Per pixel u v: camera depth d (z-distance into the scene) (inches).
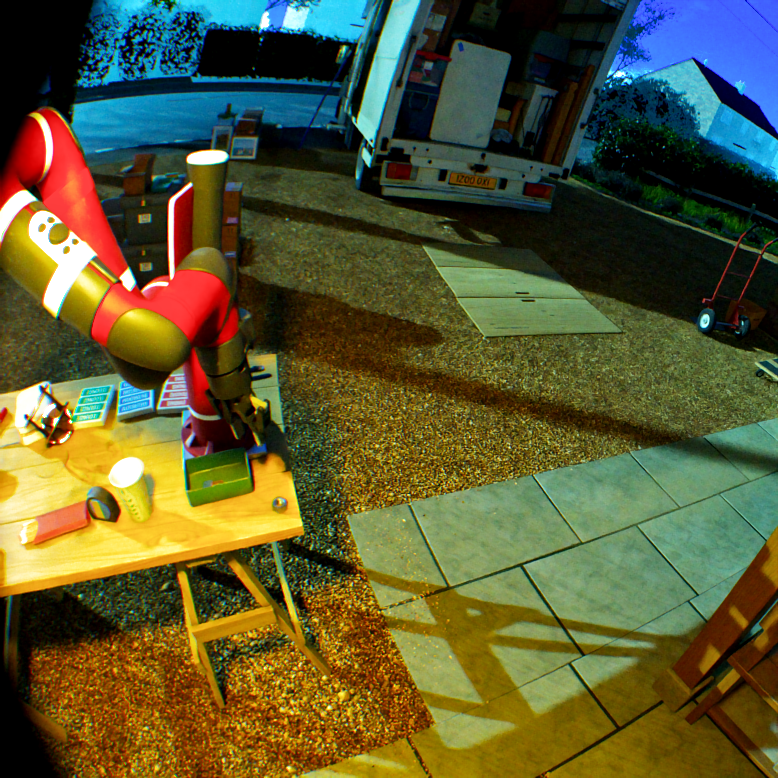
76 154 8.21
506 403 101.87
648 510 92.80
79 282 8.48
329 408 76.18
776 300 212.58
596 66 171.47
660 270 237.84
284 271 103.64
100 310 9.70
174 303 13.32
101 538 16.67
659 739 55.49
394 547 61.75
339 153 223.41
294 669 40.41
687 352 164.15
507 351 119.01
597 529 83.21
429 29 120.56
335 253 123.81
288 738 33.82
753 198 533.17
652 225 334.48
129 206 53.86
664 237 312.88
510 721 49.59
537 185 192.23
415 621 54.48
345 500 63.49
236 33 259.78
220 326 17.45
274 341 81.75
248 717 32.54
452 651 53.72
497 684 52.94
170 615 33.95
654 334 165.80
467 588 62.52
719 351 176.93
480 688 51.42
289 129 242.46
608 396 120.99
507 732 48.23
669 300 203.36
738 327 194.16
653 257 256.00
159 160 125.12
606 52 166.72
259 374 37.55
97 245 11.66
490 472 83.28
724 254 343.90
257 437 23.42
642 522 89.47
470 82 151.39
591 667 60.91
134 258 61.57
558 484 88.31
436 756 41.73
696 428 125.61
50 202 7.77
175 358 13.57
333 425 73.47
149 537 19.83
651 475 102.12
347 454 70.44
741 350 187.67
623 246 252.10
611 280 196.70
